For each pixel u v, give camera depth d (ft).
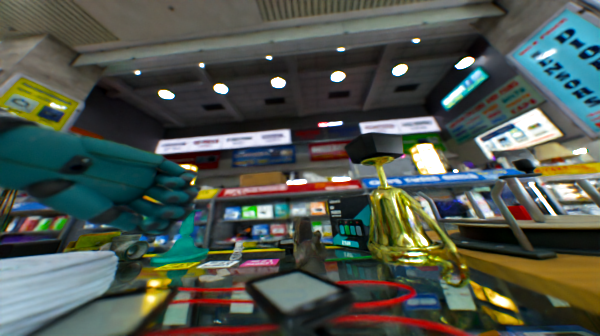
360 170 5.644
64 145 0.441
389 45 21.904
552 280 0.431
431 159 5.611
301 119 36.421
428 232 1.338
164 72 25.263
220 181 31.452
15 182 0.402
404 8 9.134
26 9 8.261
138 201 0.597
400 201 0.723
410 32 11.217
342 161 31.104
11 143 0.384
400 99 34.732
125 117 30.314
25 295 0.374
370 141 0.823
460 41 23.121
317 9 8.951
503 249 0.662
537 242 0.705
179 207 0.527
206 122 37.429
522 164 1.037
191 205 0.597
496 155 5.621
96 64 11.281
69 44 9.952
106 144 0.502
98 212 0.493
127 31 9.333
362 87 30.719
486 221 0.735
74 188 0.466
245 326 0.388
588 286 0.387
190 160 33.895
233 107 32.864
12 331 0.348
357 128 33.532
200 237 4.576
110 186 0.537
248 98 31.839
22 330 0.360
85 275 0.469
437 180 4.824
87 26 9.137
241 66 24.984
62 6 8.256
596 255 0.582
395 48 22.362
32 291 0.384
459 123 27.220
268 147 33.657
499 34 8.993
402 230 0.665
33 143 0.404
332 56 24.262
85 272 0.474
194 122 37.500
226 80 26.592
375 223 0.751
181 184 0.545
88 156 0.480
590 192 0.820
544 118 17.340
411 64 25.405
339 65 25.821
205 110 34.603
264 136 34.632
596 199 0.805
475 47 23.356
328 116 36.141
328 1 8.639
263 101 32.914
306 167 29.986
